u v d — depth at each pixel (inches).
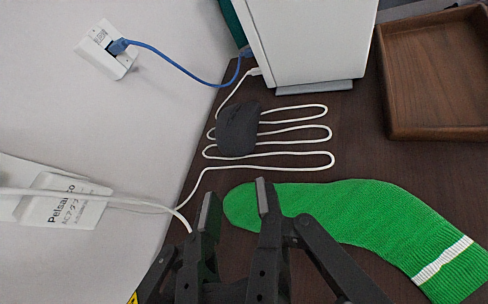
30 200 4.73
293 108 10.99
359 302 2.30
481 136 6.12
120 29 8.69
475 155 6.33
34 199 4.74
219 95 14.82
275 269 2.89
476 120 6.64
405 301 5.46
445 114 7.21
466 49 8.00
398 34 10.03
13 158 5.04
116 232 8.85
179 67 8.68
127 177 9.34
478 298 4.84
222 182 10.74
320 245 3.11
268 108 11.90
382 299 2.23
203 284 3.36
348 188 7.48
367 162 7.89
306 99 10.94
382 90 8.76
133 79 9.45
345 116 9.35
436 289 5.10
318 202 7.74
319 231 3.33
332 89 10.19
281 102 11.67
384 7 22.04
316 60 9.33
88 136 7.70
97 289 8.04
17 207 4.92
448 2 35.12
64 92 6.88
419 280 5.38
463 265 5.07
